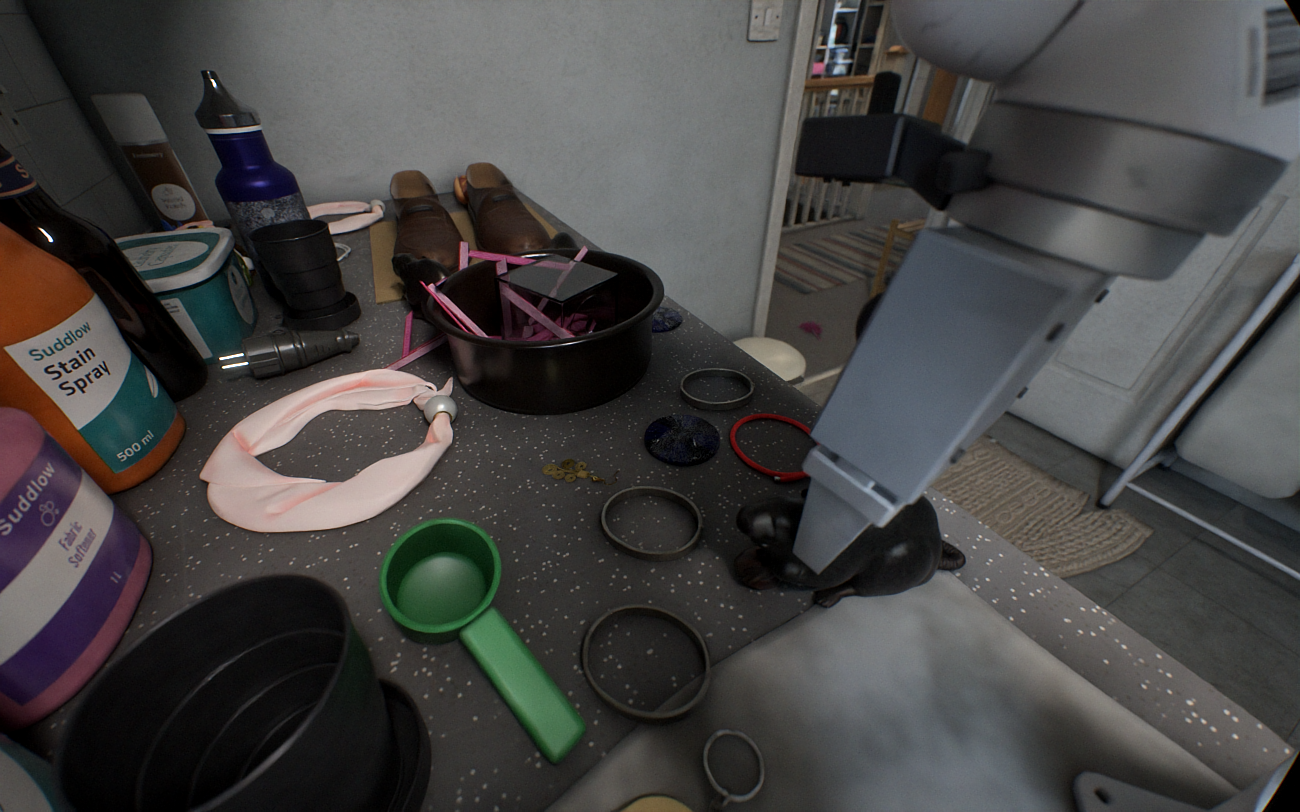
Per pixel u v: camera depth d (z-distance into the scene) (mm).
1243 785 201
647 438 375
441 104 931
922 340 154
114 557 261
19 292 281
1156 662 243
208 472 342
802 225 3602
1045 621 260
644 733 219
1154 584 1269
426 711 228
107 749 146
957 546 298
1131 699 230
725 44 1117
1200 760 210
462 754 214
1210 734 218
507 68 949
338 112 868
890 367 163
